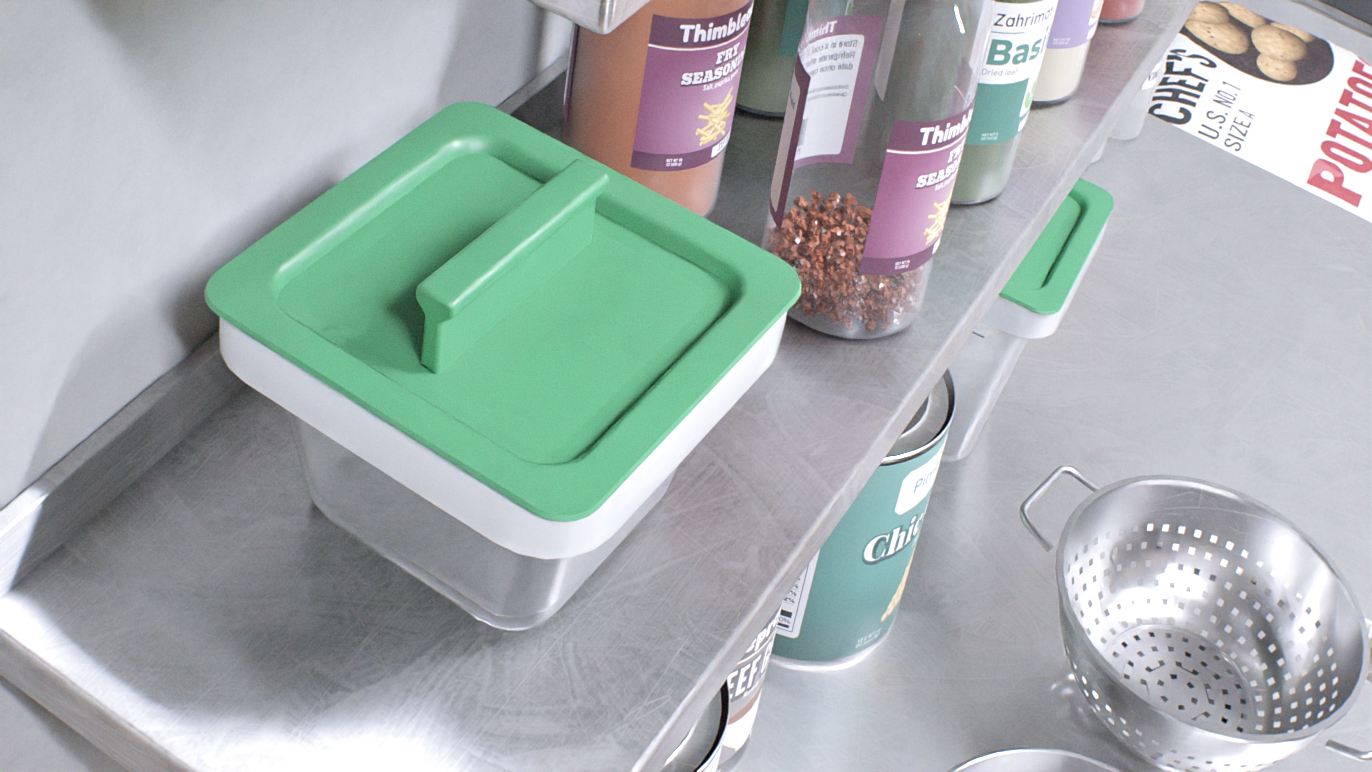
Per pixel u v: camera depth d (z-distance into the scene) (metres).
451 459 0.679
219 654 0.730
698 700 0.765
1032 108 1.135
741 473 0.856
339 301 0.745
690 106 0.933
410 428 0.686
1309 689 1.334
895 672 1.345
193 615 0.742
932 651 1.366
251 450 0.816
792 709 1.305
